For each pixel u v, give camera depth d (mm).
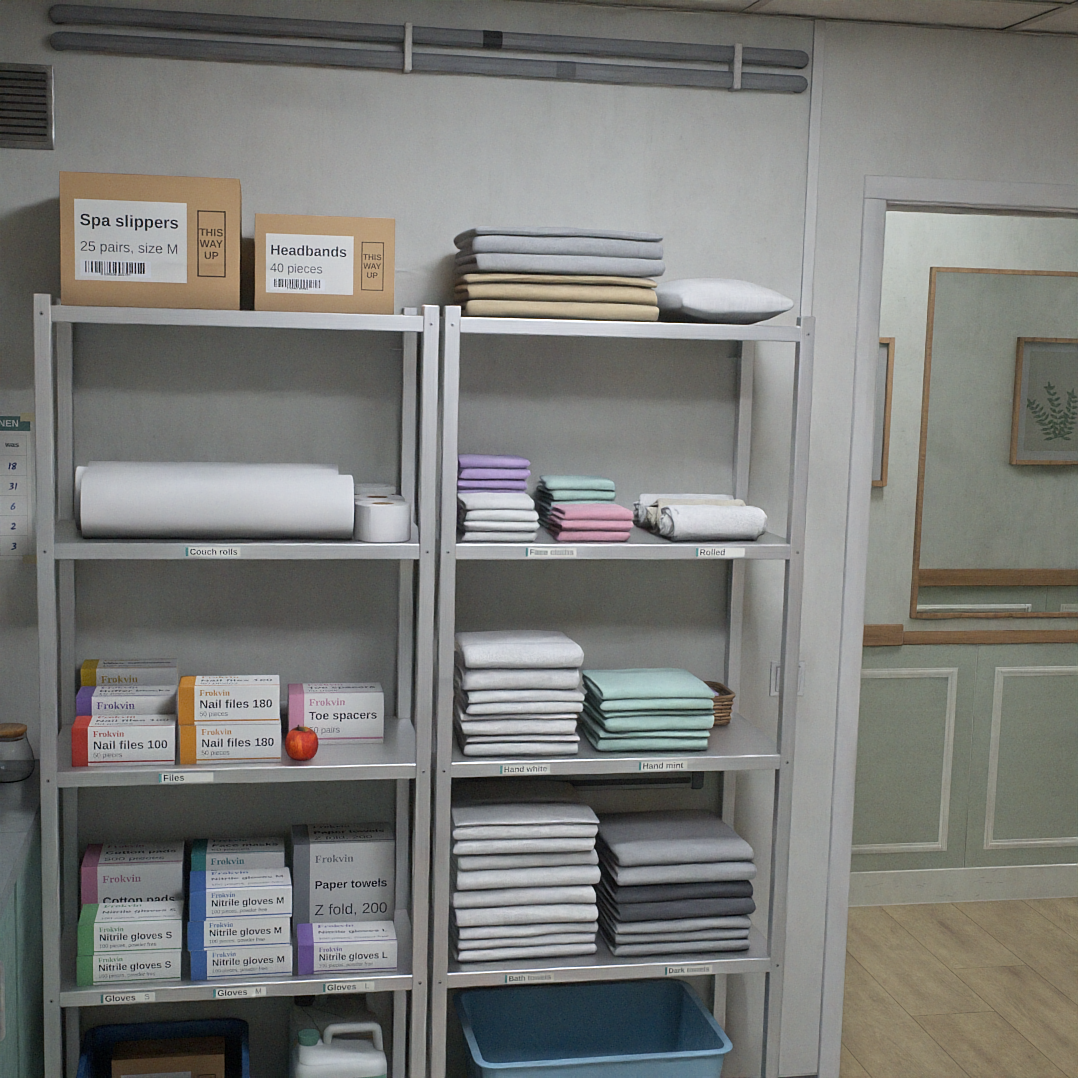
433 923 3147
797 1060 3777
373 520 3034
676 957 3282
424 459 3017
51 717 2954
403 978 3152
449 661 3079
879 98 3497
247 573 3382
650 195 3432
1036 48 3548
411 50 3253
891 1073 4001
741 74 3391
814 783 3689
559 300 3095
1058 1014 4382
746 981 3725
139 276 2925
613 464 3498
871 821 5150
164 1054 3347
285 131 3275
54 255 3224
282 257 2980
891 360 4924
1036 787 5243
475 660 3116
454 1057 3616
